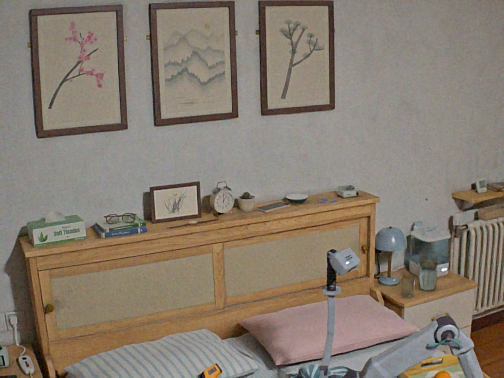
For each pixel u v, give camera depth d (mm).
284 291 3065
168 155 2898
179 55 2827
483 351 3671
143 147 2843
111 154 2786
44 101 2612
